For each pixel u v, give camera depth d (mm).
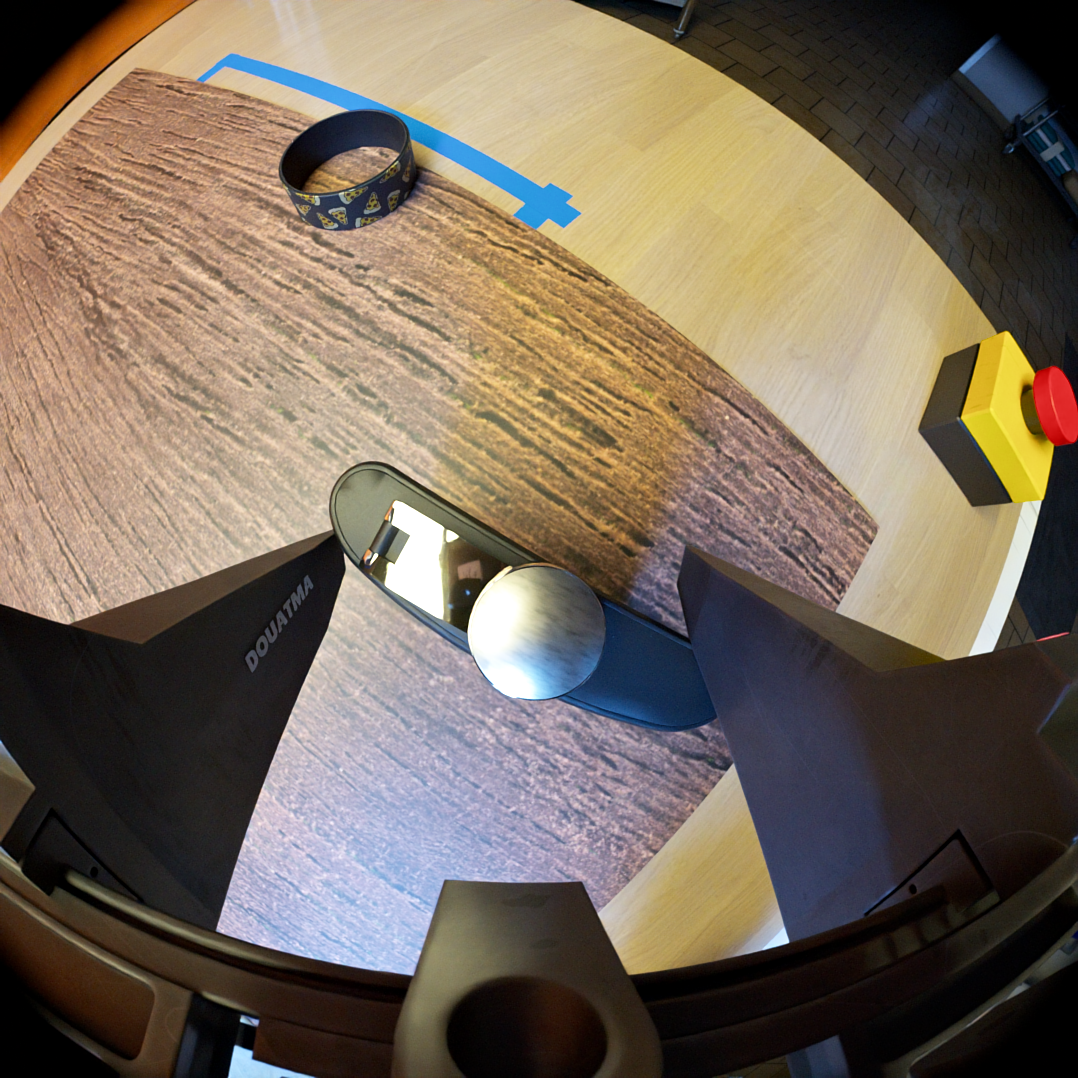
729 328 194
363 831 173
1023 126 1016
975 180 1117
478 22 185
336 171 174
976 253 1078
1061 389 131
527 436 182
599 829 182
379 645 175
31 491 156
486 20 186
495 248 182
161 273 165
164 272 165
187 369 167
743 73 990
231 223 169
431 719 177
